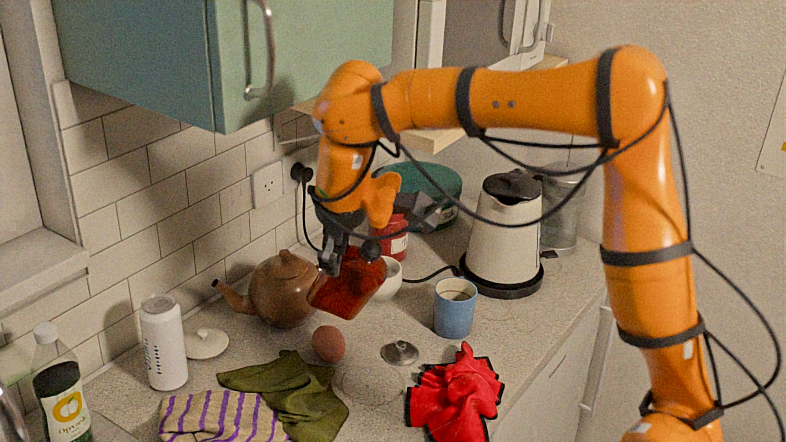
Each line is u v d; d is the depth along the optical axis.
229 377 1.352
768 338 1.653
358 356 1.416
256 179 1.532
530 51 1.449
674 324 0.828
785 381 1.670
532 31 1.498
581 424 2.046
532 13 1.472
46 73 1.099
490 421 1.288
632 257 0.813
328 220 1.064
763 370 1.689
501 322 1.521
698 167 1.591
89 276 1.271
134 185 1.289
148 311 1.243
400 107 0.870
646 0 1.517
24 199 1.231
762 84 1.457
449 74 0.851
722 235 1.620
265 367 1.377
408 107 0.866
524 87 0.798
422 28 1.203
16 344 1.194
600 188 1.737
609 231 0.845
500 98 0.813
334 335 1.378
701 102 1.535
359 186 1.016
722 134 1.537
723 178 1.570
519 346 1.460
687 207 0.798
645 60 0.761
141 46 0.997
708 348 0.848
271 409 1.279
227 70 0.941
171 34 0.954
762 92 1.463
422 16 1.195
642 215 0.823
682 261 0.819
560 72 0.778
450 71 0.855
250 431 1.188
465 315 1.441
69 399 1.149
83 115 1.163
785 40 1.406
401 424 1.274
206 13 0.911
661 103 0.764
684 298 0.825
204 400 1.274
